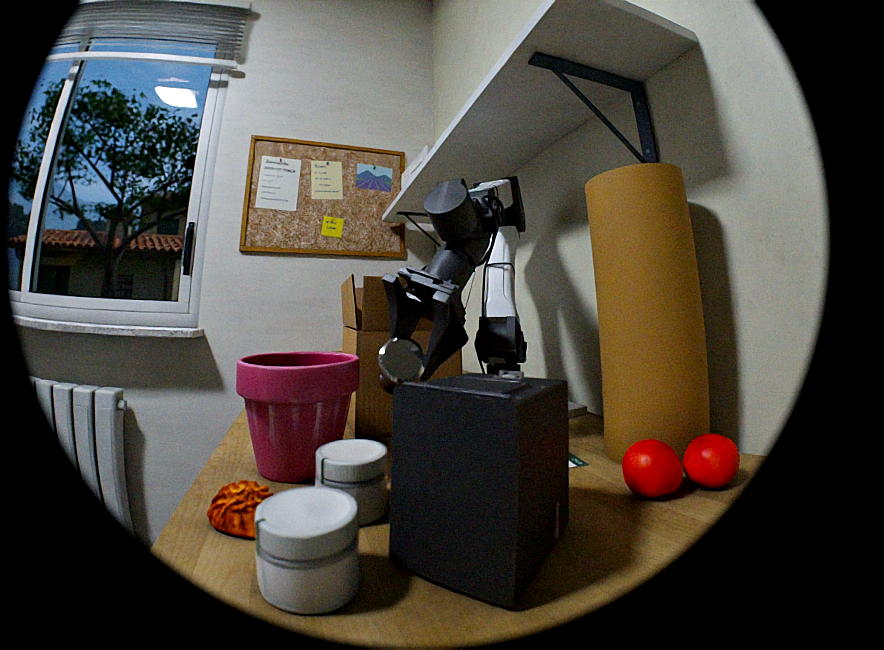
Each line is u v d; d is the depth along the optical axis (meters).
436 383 0.256
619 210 0.418
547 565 0.216
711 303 0.430
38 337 1.009
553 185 0.773
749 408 0.362
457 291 0.428
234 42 1.469
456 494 0.208
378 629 0.160
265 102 1.412
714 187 0.434
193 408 1.129
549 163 0.790
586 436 0.480
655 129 0.527
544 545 0.217
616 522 0.260
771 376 0.343
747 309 0.383
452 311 0.411
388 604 0.184
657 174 0.403
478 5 1.193
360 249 1.395
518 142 0.768
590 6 0.405
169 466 1.066
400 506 0.228
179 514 0.265
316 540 0.179
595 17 0.422
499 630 0.156
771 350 0.348
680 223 0.393
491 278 0.691
